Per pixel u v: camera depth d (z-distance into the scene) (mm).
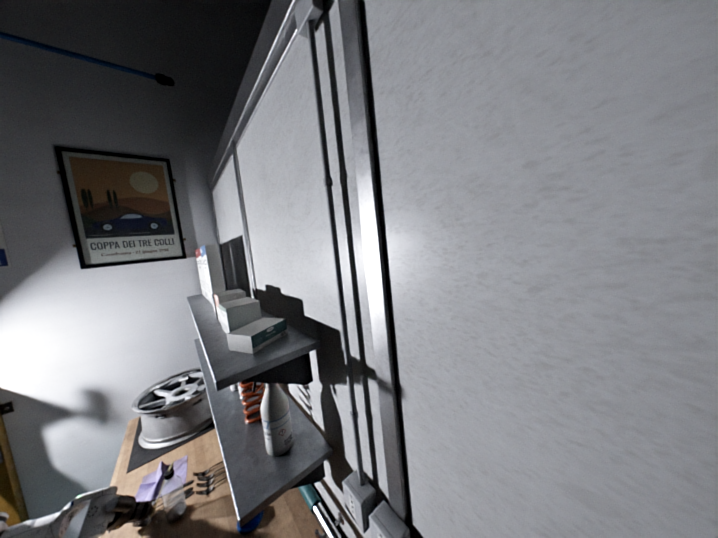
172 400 1414
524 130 244
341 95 465
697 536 192
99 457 1488
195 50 1798
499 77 255
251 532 851
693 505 192
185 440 1317
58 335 1380
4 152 1260
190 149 1781
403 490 473
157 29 1656
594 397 230
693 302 178
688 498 193
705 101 163
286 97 647
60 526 714
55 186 1371
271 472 636
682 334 184
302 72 565
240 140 1042
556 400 255
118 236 1531
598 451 234
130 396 1577
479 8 261
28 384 1313
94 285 1471
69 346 1407
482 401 322
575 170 219
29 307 1314
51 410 1365
